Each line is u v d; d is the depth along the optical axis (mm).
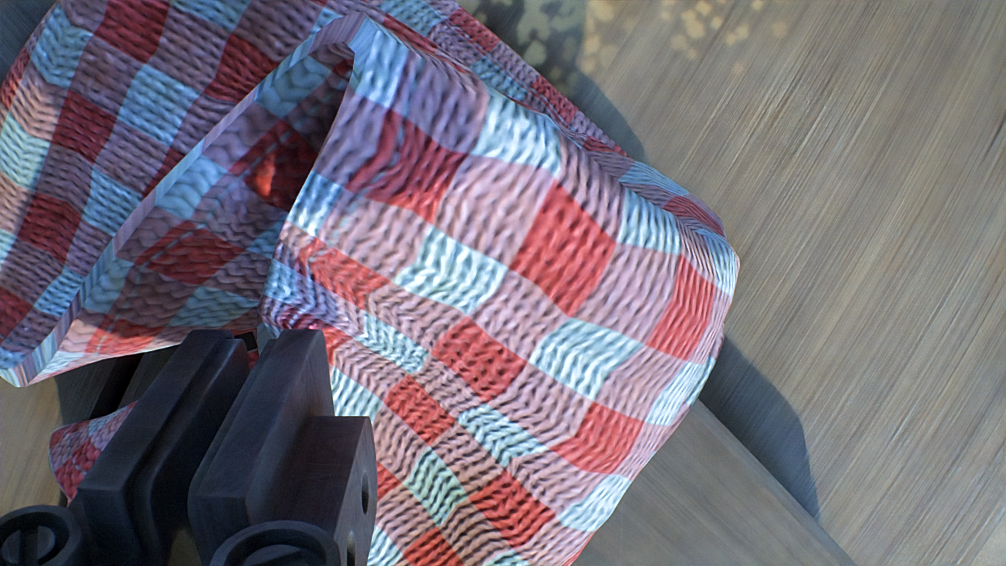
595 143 148
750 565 165
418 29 147
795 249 186
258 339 118
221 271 113
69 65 121
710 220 131
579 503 119
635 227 98
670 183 140
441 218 91
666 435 153
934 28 180
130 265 105
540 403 109
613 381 106
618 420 111
